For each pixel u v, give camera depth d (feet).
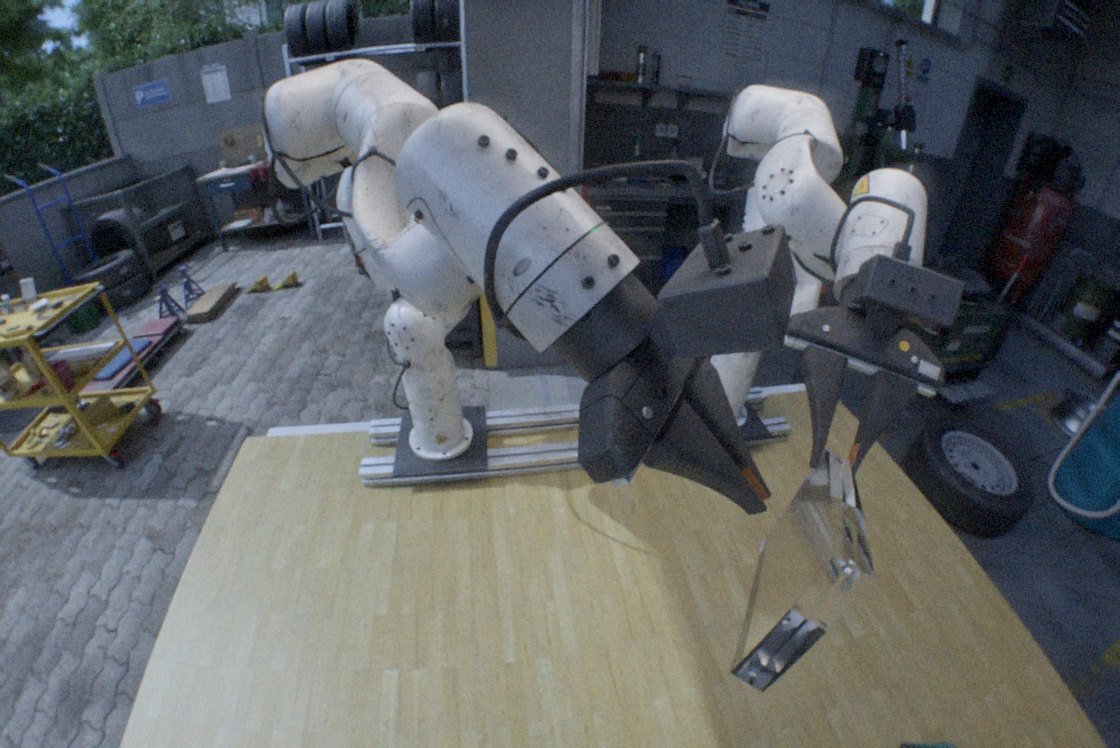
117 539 4.310
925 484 5.038
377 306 9.582
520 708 1.591
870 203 1.058
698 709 1.565
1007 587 3.819
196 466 5.495
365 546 2.221
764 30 7.269
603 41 7.261
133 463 5.402
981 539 4.451
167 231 12.385
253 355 7.928
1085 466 4.393
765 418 3.128
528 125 5.312
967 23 6.996
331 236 13.995
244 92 11.854
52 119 12.665
